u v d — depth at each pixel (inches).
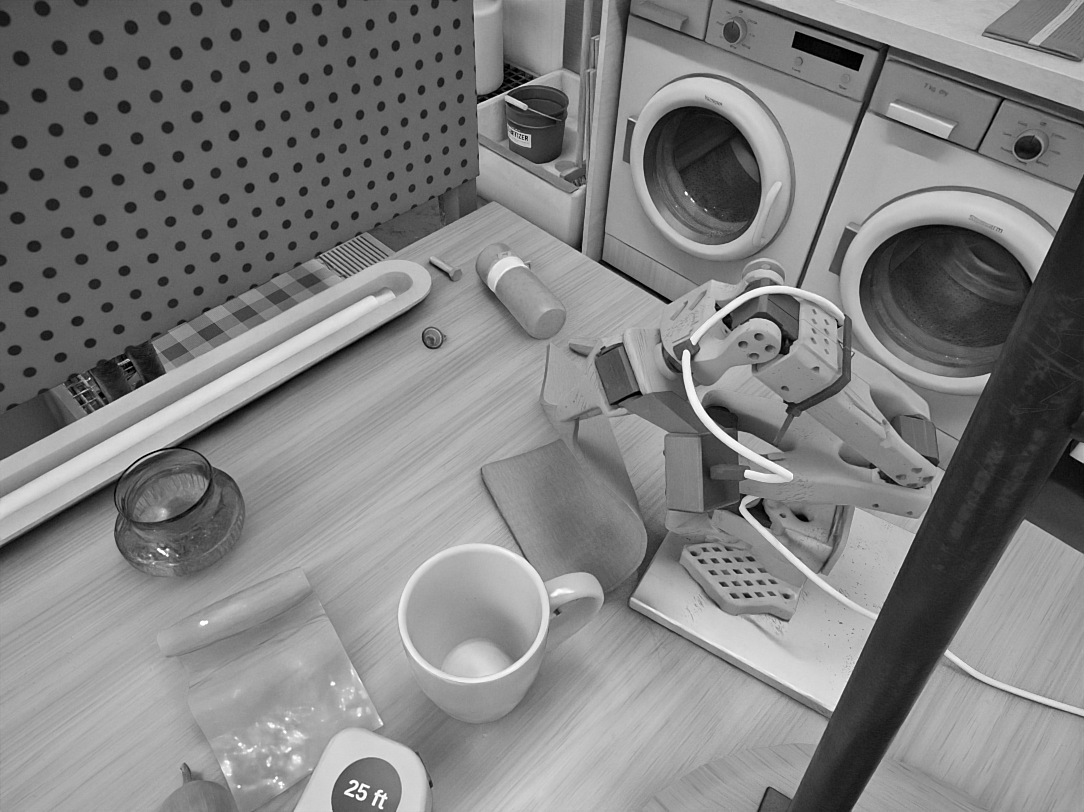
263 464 24.87
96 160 22.37
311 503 23.88
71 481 22.81
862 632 20.75
